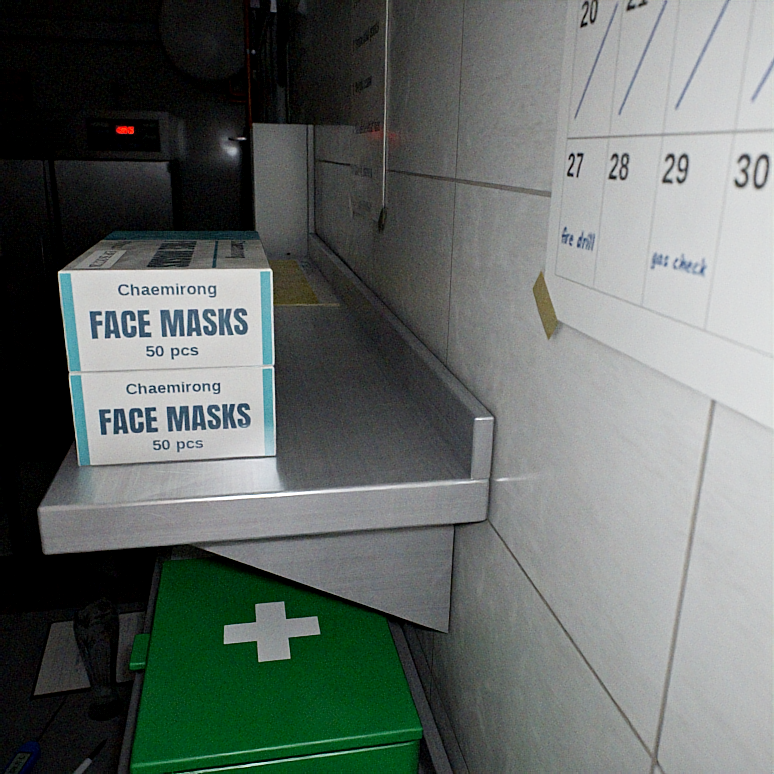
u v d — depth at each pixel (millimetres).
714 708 243
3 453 2831
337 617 644
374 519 442
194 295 434
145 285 427
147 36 4620
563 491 351
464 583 517
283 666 582
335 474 450
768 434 213
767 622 216
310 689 557
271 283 442
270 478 442
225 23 3139
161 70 4737
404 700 548
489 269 441
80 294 422
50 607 3040
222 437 464
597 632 322
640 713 289
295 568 518
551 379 359
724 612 235
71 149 4025
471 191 468
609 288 295
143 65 4709
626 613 297
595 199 304
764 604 217
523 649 410
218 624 631
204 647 602
